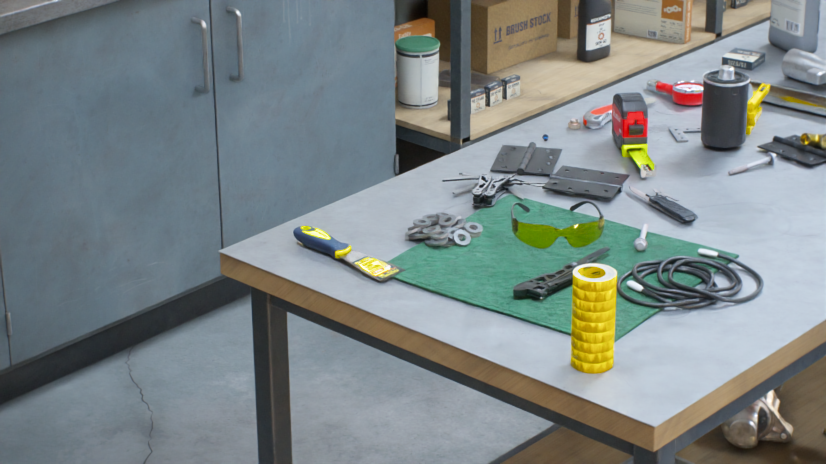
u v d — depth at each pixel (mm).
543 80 5509
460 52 5000
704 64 3684
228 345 4517
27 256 4116
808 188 3121
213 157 4452
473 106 5259
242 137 4506
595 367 2544
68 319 4251
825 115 3411
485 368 2598
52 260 4172
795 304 2733
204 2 4304
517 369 2561
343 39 4675
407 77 5266
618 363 2574
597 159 3243
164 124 4311
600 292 2501
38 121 4042
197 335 4565
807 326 2670
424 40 5297
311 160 4704
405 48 5233
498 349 2614
